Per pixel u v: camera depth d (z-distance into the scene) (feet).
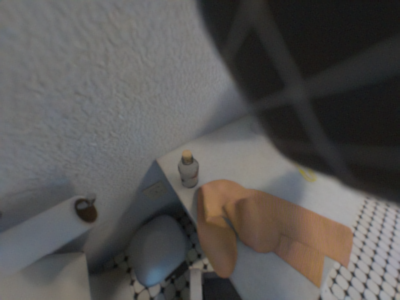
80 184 0.706
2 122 0.372
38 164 0.511
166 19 0.447
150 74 0.543
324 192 0.771
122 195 1.026
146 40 0.455
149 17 0.417
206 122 1.044
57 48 0.345
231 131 1.167
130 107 0.588
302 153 0.185
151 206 1.549
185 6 0.453
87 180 0.718
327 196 0.753
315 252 0.566
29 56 0.325
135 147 0.770
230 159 0.944
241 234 0.567
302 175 0.854
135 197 1.172
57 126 0.467
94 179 0.744
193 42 0.558
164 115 0.739
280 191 0.776
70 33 0.342
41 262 0.748
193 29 0.522
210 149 1.012
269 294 0.484
